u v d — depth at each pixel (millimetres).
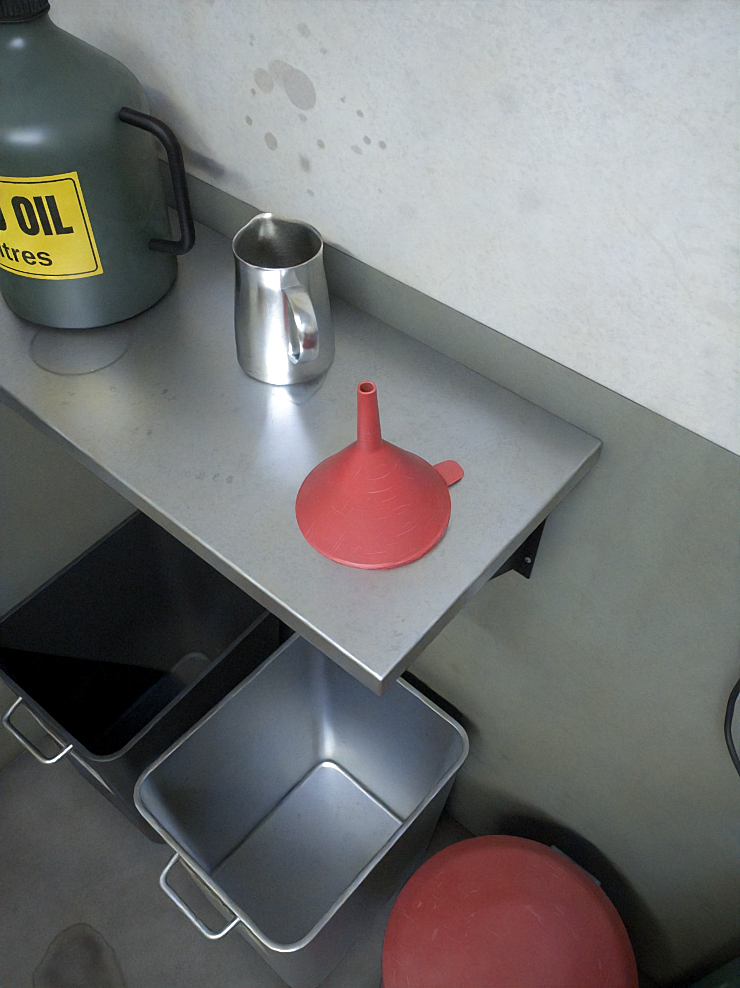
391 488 572
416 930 933
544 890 957
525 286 629
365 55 599
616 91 494
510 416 684
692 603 712
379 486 569
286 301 646
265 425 674
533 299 631
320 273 655
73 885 1338
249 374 708
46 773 1455
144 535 1329
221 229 843
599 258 571
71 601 1263
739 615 683
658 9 452
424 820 1104
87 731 1458
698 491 634
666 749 868
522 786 1156
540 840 1227
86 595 1284
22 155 617
